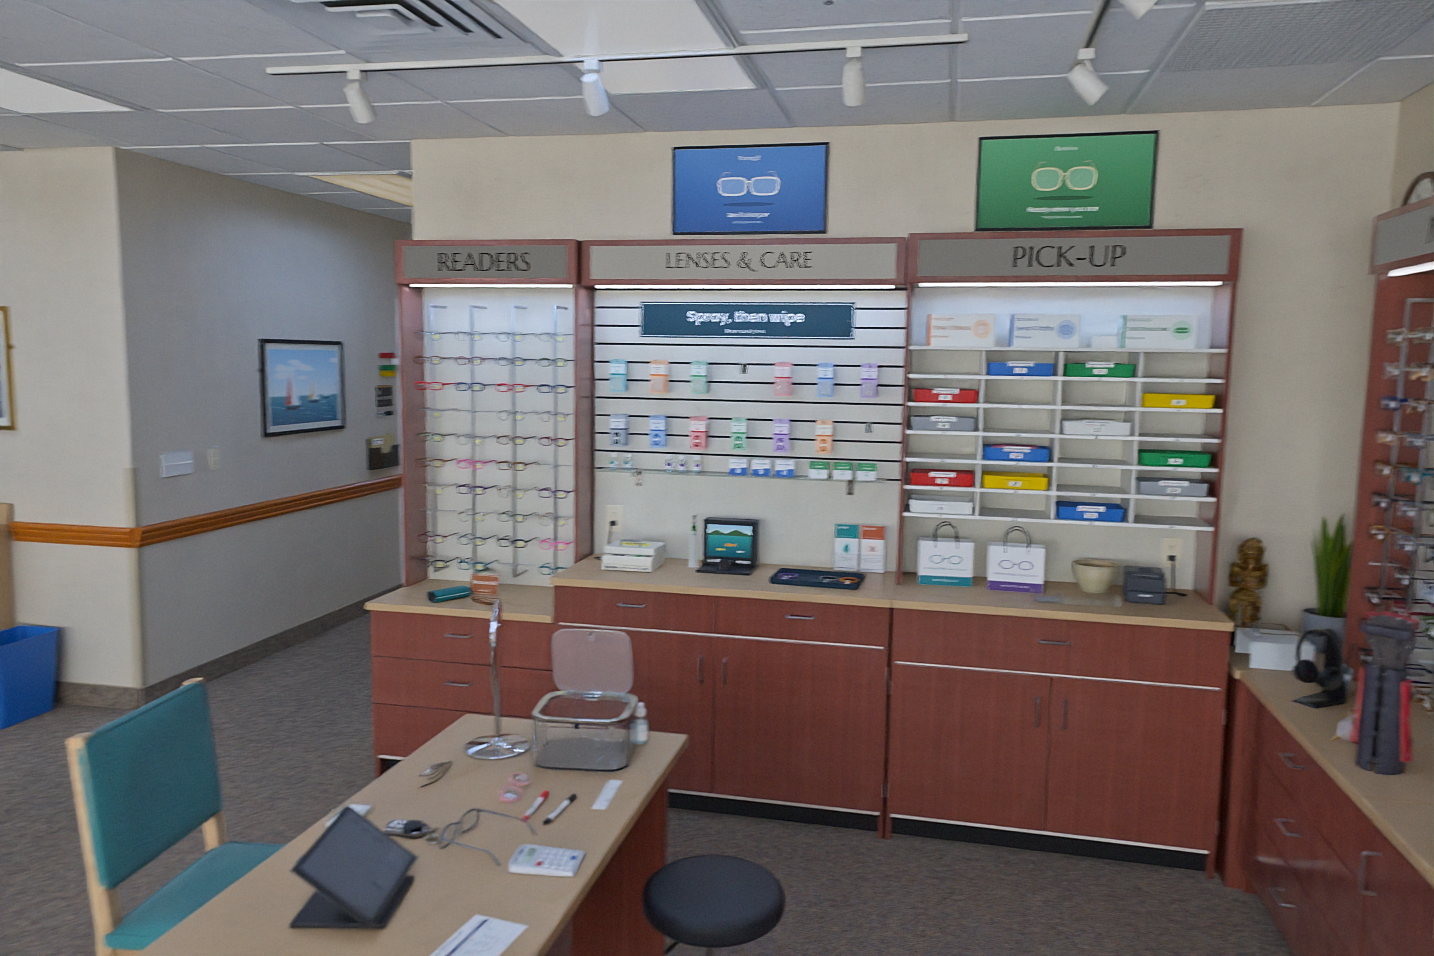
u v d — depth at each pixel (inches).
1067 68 125.88
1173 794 138.94
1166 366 150.90
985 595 147.06
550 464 169.94
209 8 109.62
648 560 158.15
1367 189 144.12
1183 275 139.35
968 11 105.89
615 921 111.23
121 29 117.73
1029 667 141.28
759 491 166.17
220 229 214.14
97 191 188.55
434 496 173.27
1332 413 148.03
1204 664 136.28
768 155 160.97
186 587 208.55
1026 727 142.24
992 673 142.47
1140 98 139.75
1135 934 126.00
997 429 154.99
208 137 175.79
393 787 94.91
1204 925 128.43
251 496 226.61
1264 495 151.11
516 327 172.38
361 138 173.51
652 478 169.91
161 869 138.27
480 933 71.28
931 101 142.32
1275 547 151.54
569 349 170.75
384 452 277.27
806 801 150.37
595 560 167.66
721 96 141.16
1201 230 138.29
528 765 100.30
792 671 148.72
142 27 116.76
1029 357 154.92
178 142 180.70
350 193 233.73
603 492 172.06
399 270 167.37
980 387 150.64
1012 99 140.80
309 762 174.10
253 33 117.73
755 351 163.86
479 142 171.67
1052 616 138.87
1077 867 142.15
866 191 158.80
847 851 145.29
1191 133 148.12
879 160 157.88
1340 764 103.56
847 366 161.31
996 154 153.63
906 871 139.98
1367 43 114.52
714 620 150.54
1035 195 153.05
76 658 200.72
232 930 71.54
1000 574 150.03
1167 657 137.20
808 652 147.90
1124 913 130.68
